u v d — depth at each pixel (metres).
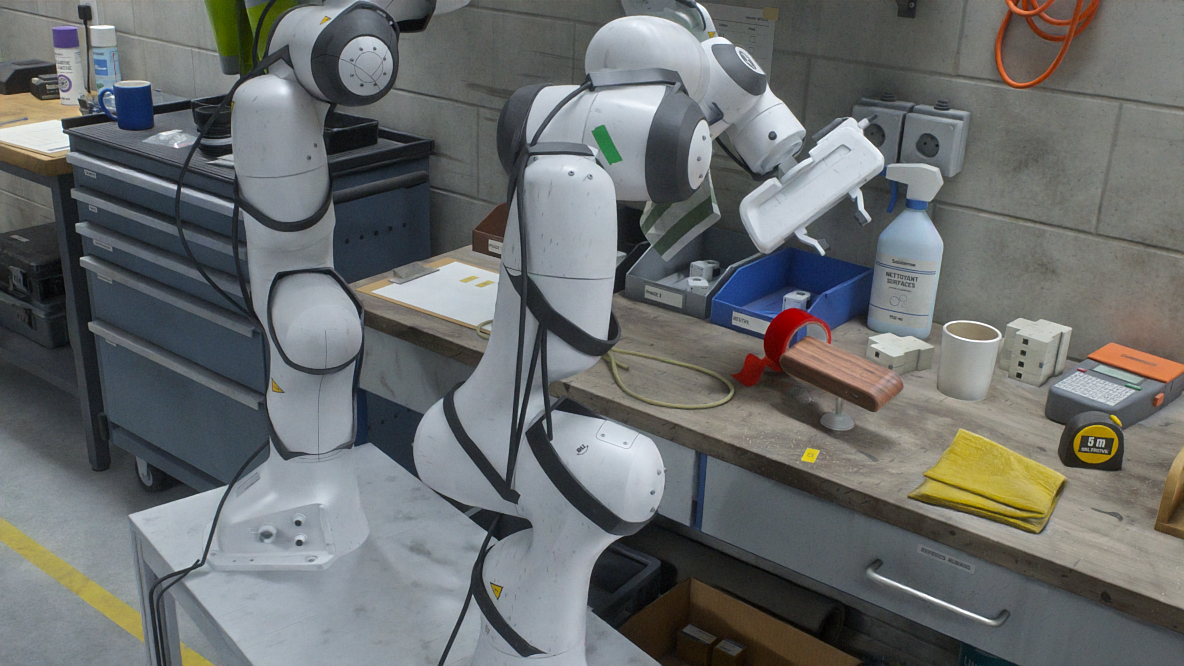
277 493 1.558
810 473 1.462
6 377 3.486
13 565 2.597
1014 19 1.741
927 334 1.882
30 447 3.096
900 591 1.409
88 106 2.948
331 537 1.576
